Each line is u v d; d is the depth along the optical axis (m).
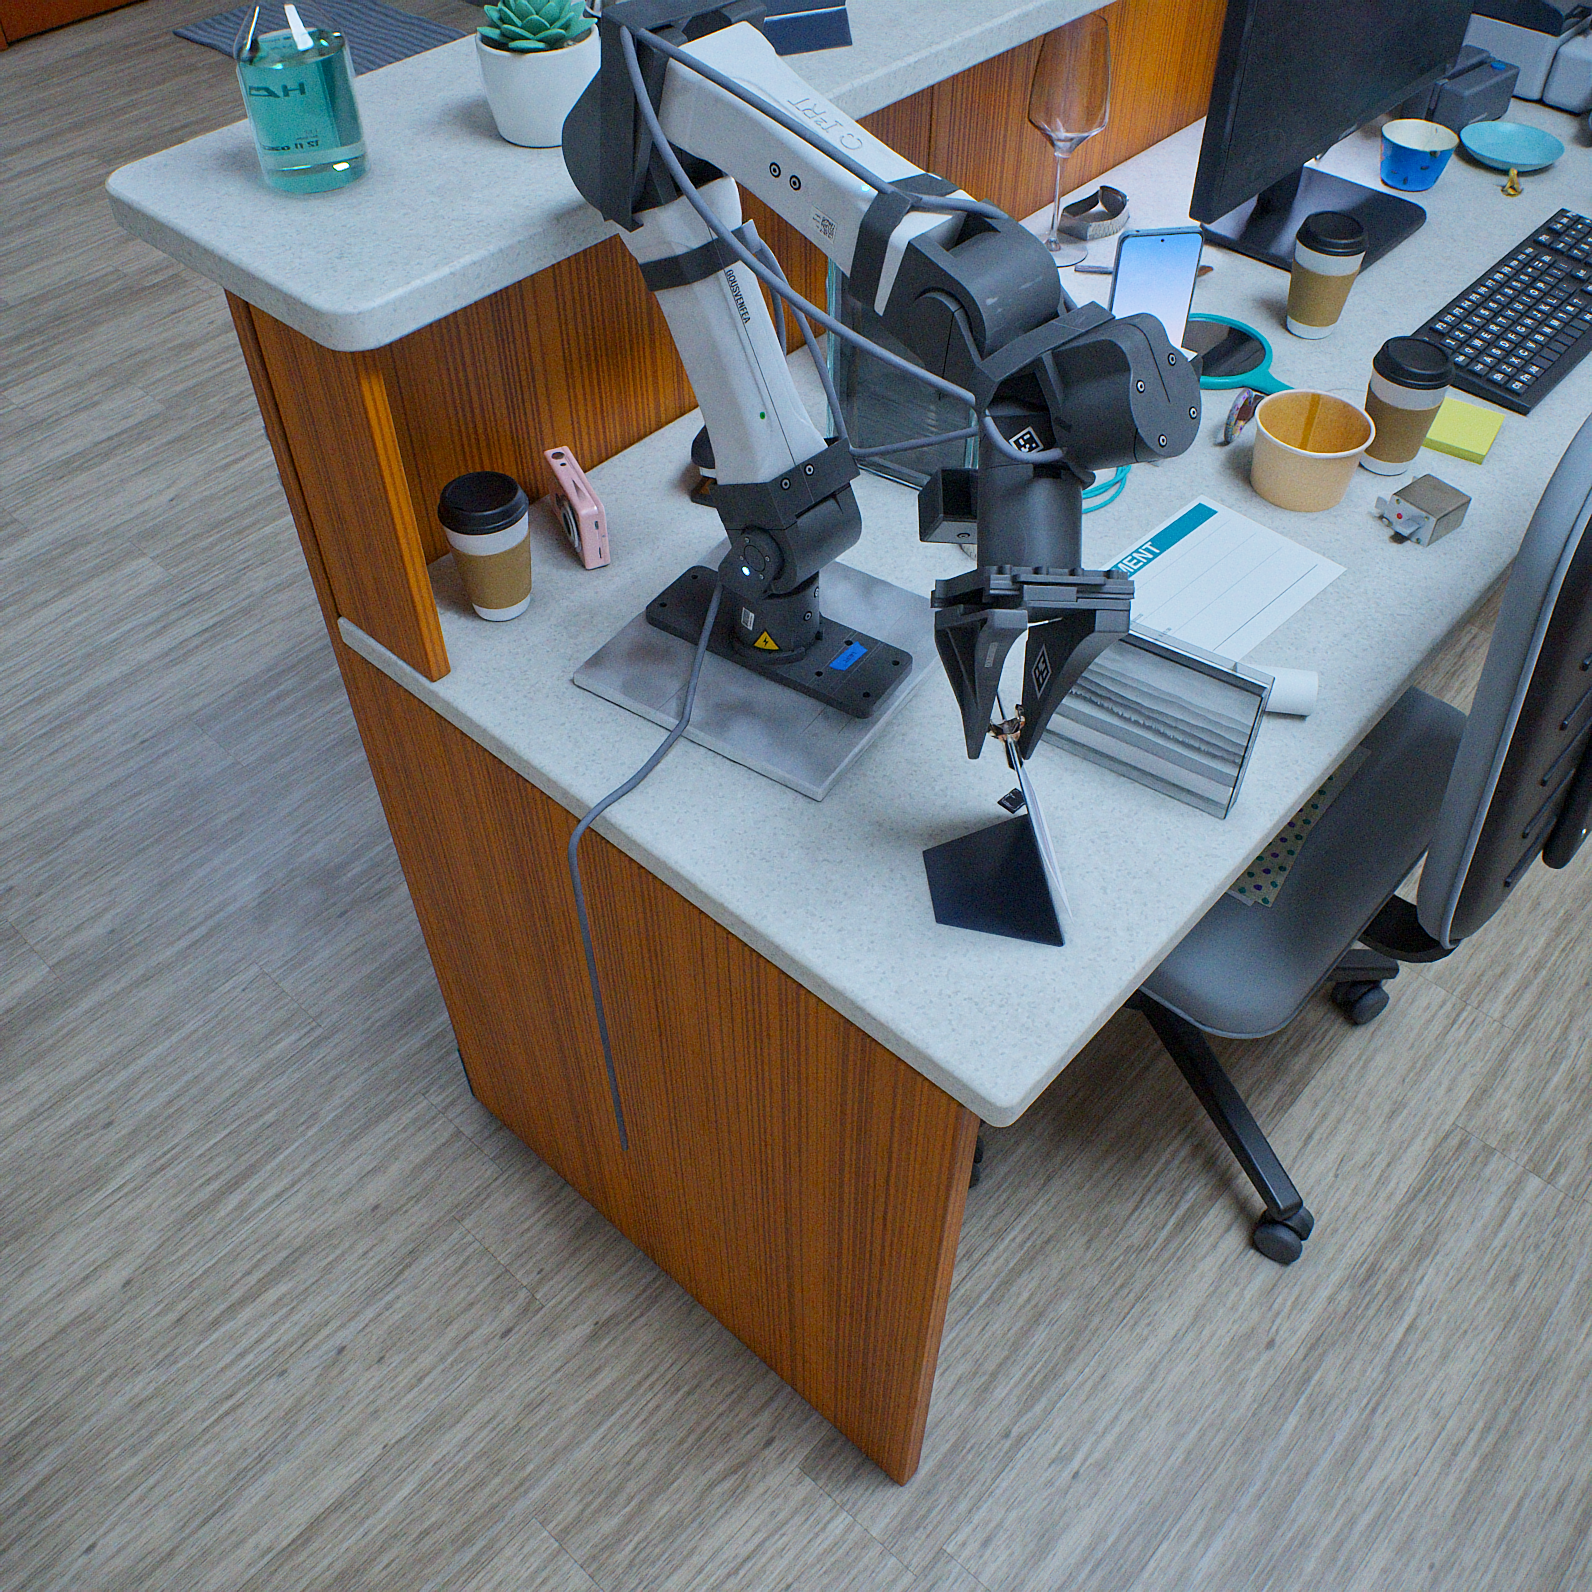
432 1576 1.343
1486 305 1.406
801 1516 1.378
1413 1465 1.399
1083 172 1.627
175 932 1.860
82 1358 1.484
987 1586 1.334
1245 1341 1.488
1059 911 0.933
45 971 1.820
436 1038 1.749
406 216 0.927
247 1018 1.770
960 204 0.755
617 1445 1.425
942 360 0.764
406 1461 1.415
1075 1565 1.345
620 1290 1.534
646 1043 1.187
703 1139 1.222
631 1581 1.340
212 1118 1.676
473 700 1.071
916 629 1.100
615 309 1.196
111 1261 1.557
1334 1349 1.480
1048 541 0.775
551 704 1.067
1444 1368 1.464
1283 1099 1.680
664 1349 1.490
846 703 1.032
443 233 0.910
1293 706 1.035
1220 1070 1.579
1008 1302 1.520
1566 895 1.877
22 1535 1.365
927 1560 1.350
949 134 1.410
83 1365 1.479
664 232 0.870
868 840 0.976
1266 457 1.202
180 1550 1.358
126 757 2.074
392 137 1.010
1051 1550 1.354
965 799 1.000
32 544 2.416
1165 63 1.639
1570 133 1.736
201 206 0.943
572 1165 1.559
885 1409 1.293
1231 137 1.292
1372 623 1.120
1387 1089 1.686
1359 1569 1.336
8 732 2.112
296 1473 1.407
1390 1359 1.471
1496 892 1.039
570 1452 1.421
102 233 3.180
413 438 1.106
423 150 0.994
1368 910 1.303
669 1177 1.346
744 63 0.789
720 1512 1.381
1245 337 1.391
